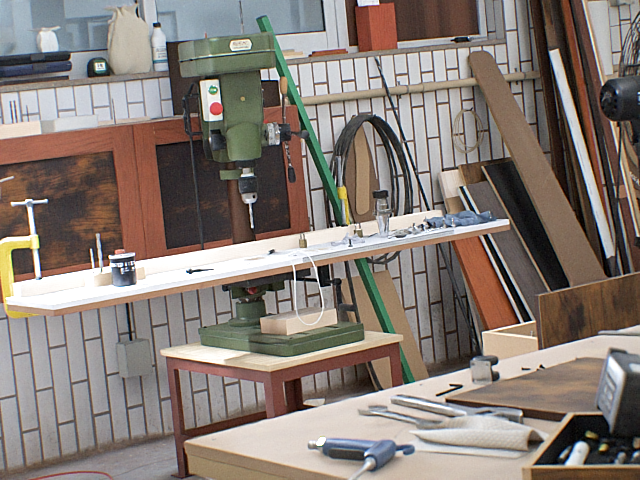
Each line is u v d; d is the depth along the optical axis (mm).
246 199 4887
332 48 6309
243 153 4844
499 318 6256
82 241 5116
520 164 6411
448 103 6540
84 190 5116
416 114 6440
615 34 7107
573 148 6604
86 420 5589
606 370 2044
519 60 6769
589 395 2332
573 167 6608
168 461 5379
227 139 4866
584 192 6605
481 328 6409
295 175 5056
